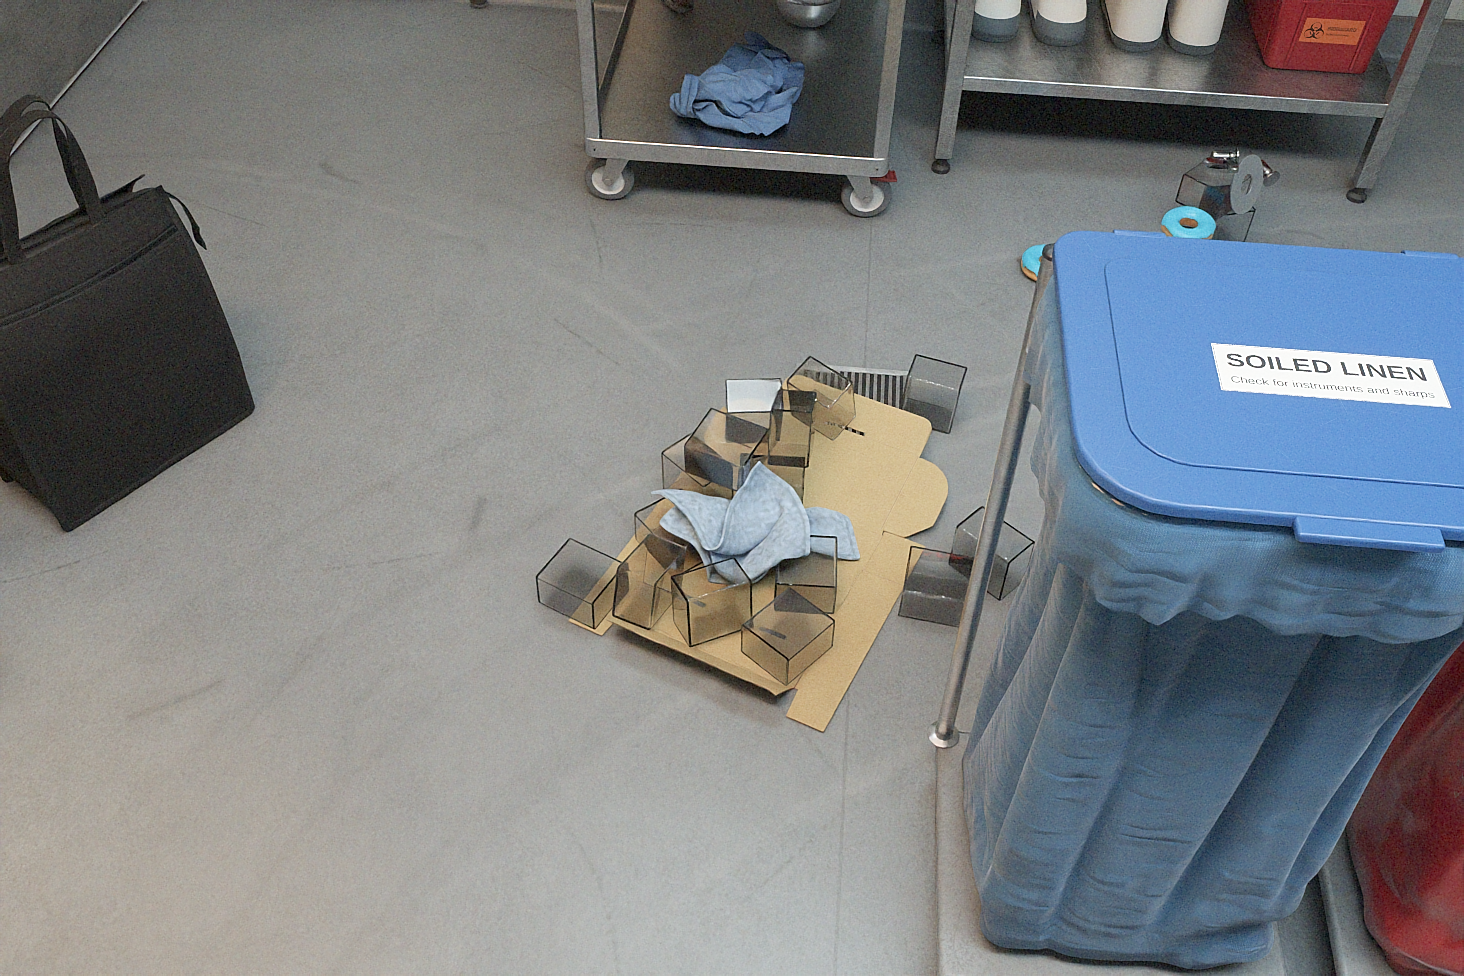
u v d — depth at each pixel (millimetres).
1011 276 2554
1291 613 1000
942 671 1918
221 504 2117
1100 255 1143
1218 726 1197
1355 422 1002
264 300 2468
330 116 2903
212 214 2649
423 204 2684
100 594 1989
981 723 1598
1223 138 2901
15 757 1796
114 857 1698
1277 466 968
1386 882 1505
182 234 2018
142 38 3121
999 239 2635
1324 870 1619
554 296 2490
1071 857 1371
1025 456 2221
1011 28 2713
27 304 1862
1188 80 2638
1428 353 1058
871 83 2764
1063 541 1024
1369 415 1007
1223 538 960
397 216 2655
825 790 1782
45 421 1948
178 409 2117
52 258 1888
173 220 2006
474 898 1668
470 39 3143
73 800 1753
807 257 2585
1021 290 2525
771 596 2004
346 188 2718
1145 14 2658
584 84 2470
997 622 1981
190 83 2987
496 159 2799
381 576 2022
